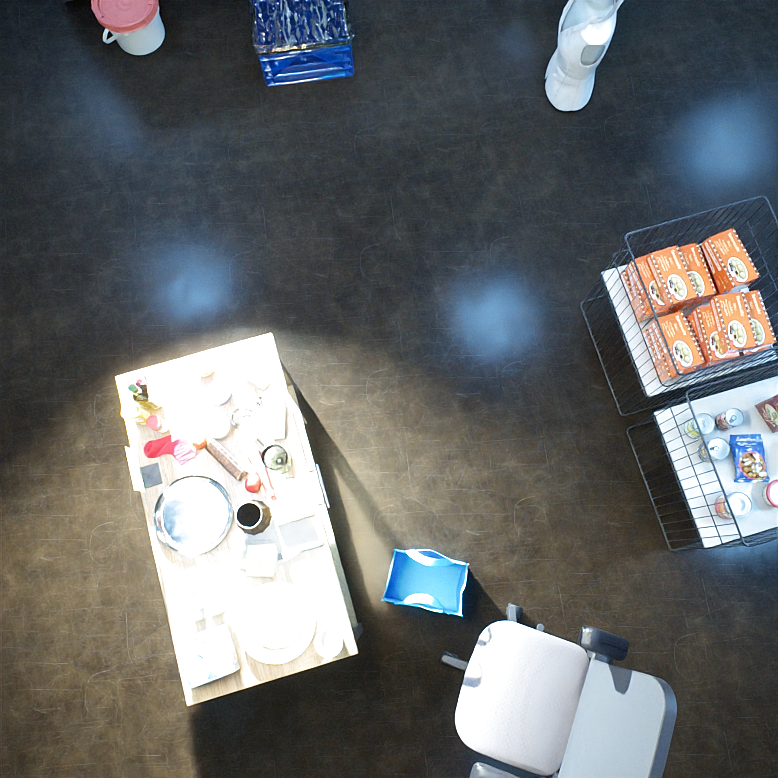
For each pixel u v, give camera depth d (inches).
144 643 134.90
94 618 135.88
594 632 104.05
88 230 152.55
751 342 119.82
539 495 140.41
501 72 160.15
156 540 107.93
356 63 160.78
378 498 140.41
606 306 148.52
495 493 140.53
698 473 124.67
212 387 112.39
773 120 157.38
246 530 105.95
